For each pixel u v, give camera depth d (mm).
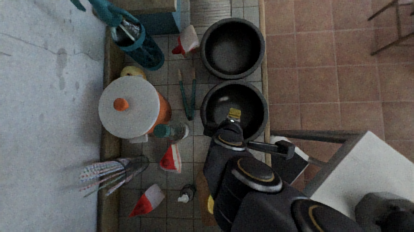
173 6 436
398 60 1336
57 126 357
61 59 369
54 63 353
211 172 145
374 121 1315
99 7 310
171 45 570
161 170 537
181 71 549
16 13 288
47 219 333
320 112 1359
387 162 455
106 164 403
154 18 491
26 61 302
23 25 298
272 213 84
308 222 77
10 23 280
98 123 478
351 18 1400
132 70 494
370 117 1320
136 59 475
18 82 289
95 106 467
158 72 566
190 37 458
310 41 1416
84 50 433
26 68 302
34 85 314
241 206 99
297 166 1105
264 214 86
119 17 349
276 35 1448
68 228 379
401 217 378
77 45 411
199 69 553
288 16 1452
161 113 424
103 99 405
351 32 1390
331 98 1360
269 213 85
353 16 1400
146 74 570
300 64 1407
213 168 142
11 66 280
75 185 399
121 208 539
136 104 389
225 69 524
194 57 559
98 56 482
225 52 533
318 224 76
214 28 471
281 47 1435
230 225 109
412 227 350
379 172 454
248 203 94
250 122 492
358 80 1352
